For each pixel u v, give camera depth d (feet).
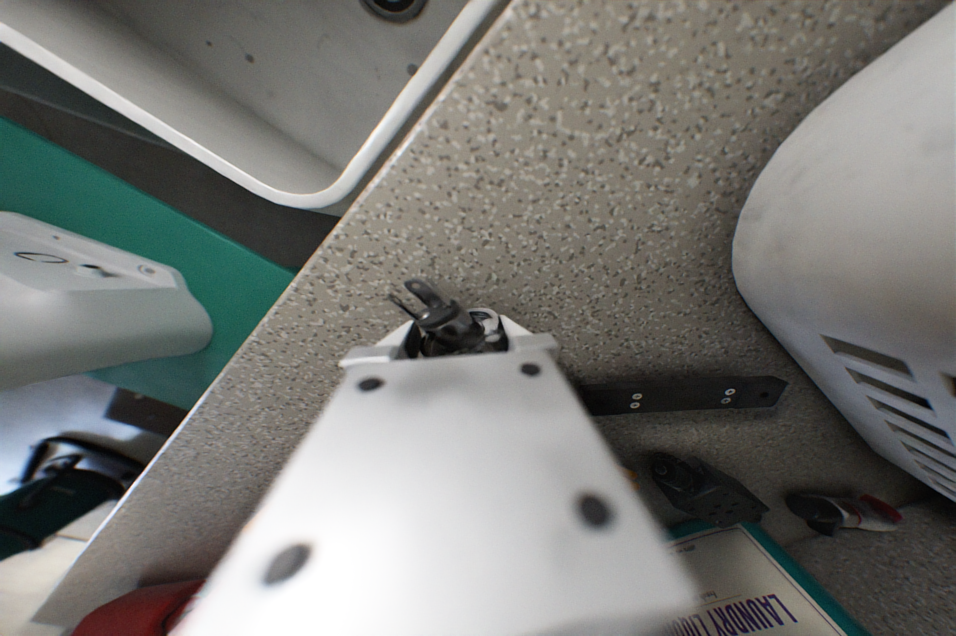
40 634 7.568
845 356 0.373
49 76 1.066
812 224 0.282
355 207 0.371
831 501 0.748
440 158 0.347
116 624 0.742
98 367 0.797
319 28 0.975
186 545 0.765
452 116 0.327
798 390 0.584
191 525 0.718
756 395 0.501
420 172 0.353
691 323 0.487
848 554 0.851
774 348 0.525
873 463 0.736
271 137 0.825
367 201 0.366
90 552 0.758
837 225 0.258
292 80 1.038
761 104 0.336
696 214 0.396
